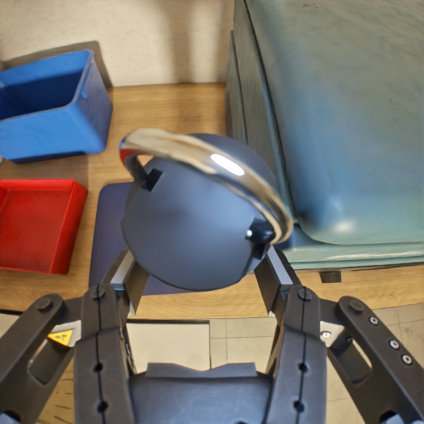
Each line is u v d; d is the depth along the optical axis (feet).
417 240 0.310
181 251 0.172
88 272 1.201
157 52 1.521
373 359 0.164
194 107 1.676
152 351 1.051
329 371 3.379
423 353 3.382
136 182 0.200
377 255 0.491
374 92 0.342
